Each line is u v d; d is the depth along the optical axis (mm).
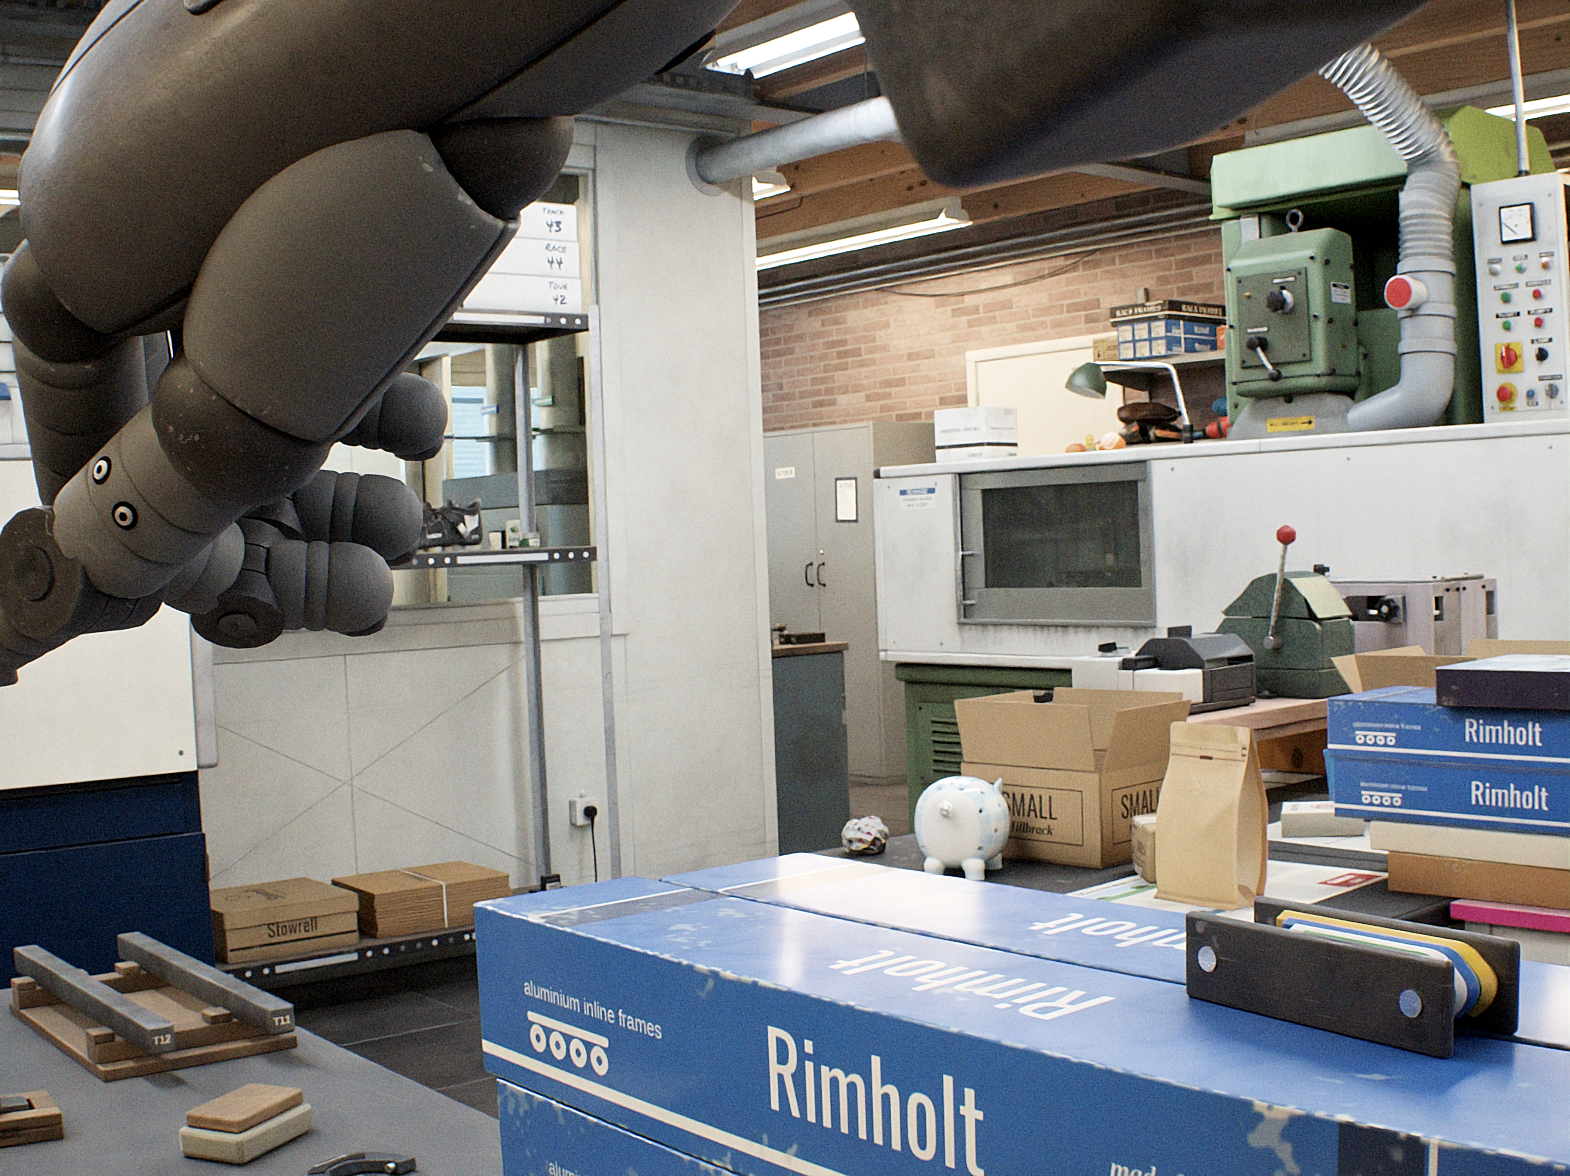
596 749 5786
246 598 258
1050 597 4913
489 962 750
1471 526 3901
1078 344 8422
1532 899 2003
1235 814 2099
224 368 199
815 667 6581
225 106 186
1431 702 2117
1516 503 3811
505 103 185
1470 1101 435
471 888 4966
